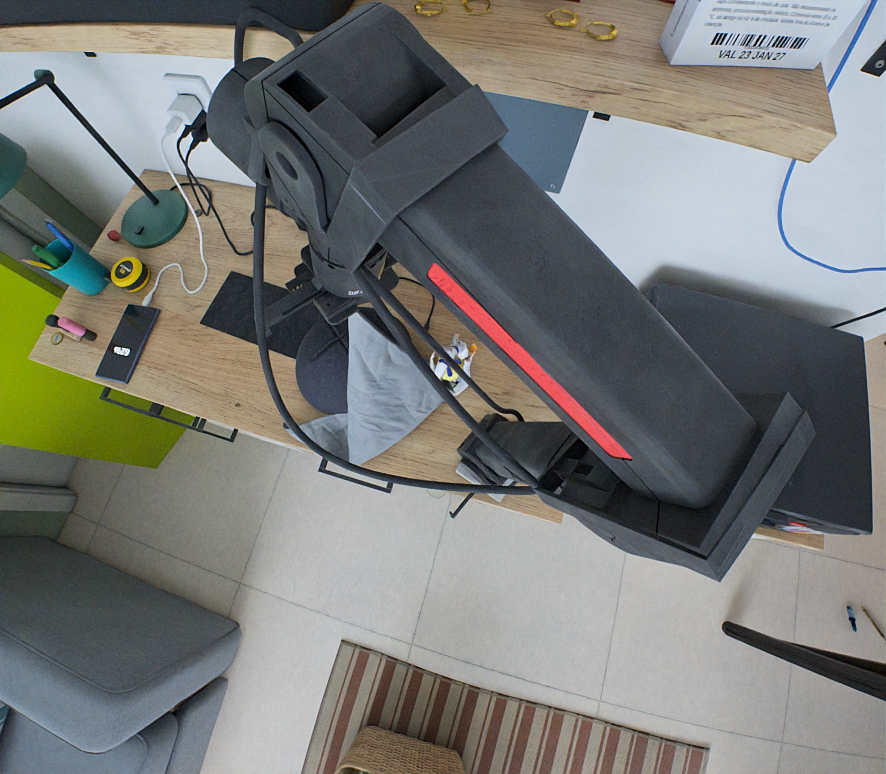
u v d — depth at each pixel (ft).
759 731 3.455
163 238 2.473
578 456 0.869
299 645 3.878
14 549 3.323
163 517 4.319
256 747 3.581
